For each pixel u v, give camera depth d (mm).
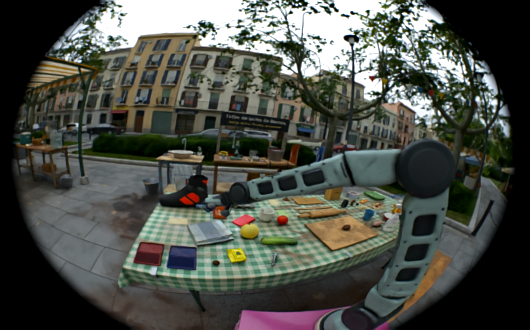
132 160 3566
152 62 14155
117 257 757
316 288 823
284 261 527
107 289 361
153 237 537
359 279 862
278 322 242
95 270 476
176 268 393
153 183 2094
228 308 582
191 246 548
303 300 694
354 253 562
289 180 354
